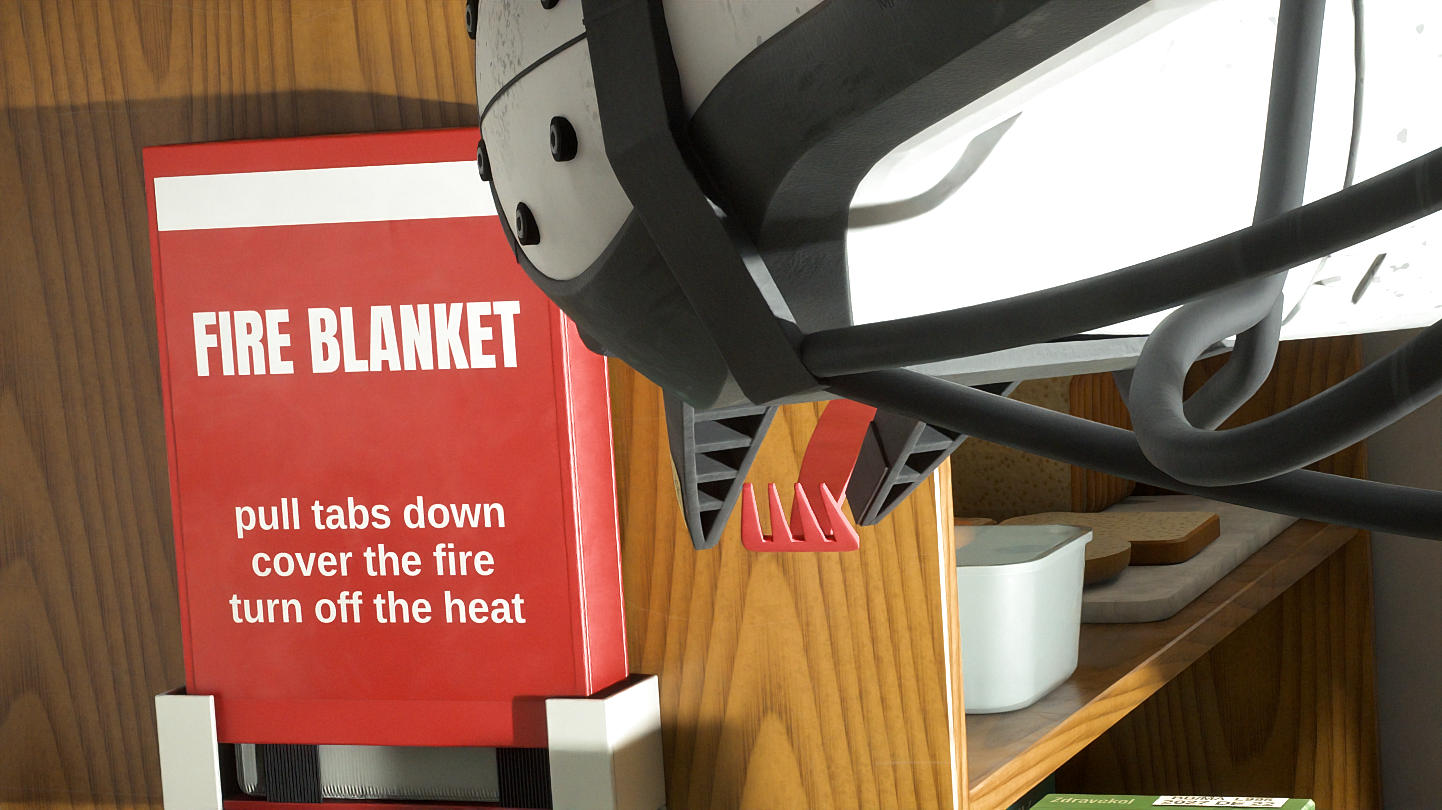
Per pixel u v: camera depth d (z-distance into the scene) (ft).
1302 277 1.661
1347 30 1.599
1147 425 1.316
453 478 4.157
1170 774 6.666
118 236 4.452
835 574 4.143
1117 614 5.345
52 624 4.559
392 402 4.175
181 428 4.287
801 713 4.181
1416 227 1.652
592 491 4.150
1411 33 1.606
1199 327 1.413
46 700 4.577
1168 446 1.284
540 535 4.123
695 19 1.489
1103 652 5.107
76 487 4.520
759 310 1.516
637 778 4.175
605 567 4.181
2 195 4.509
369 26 4.284
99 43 4.428
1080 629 5.316
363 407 4.190
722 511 2.580
